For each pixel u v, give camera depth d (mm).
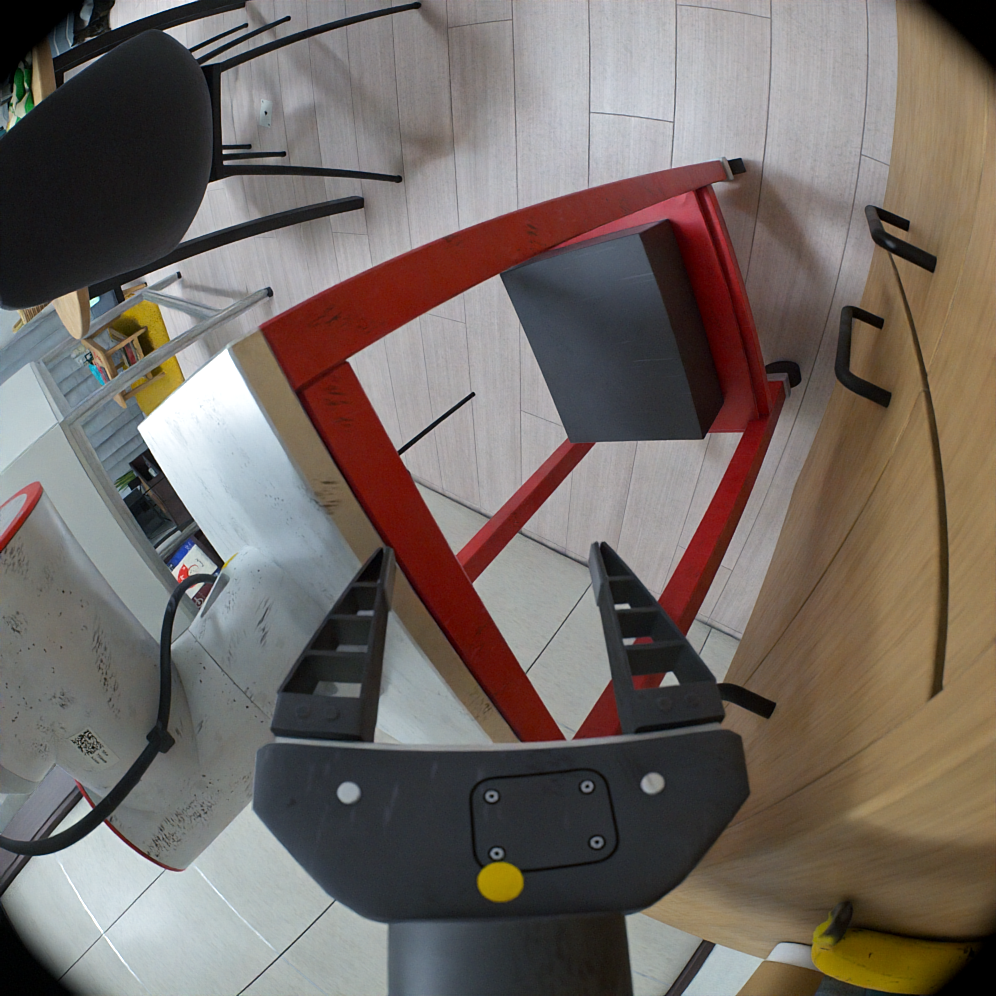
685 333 566
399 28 697
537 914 86
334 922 771
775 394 684
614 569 187
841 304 644
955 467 113
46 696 159
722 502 540
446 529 1549
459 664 249
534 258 645
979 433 98
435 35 683
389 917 85
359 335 201
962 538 95
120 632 215
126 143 432
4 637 141
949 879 70
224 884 796
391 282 211
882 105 391
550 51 621
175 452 319
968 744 52
